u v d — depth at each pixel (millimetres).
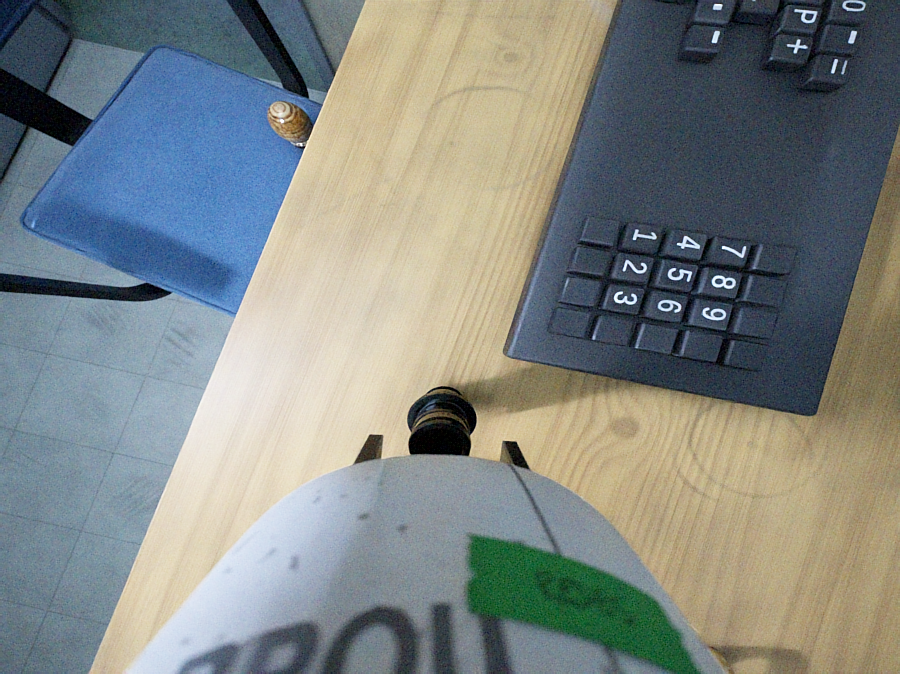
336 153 146
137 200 422
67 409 874
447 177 145
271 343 142
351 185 145
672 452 140
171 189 422
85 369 879
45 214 427
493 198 145
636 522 139
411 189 145
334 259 144
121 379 877
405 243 144
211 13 919
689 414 141
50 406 875
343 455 140
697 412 141
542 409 141
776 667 137
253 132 425
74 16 919
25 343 882
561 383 142
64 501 864
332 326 143
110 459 869
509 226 144
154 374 878
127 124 431
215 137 427
